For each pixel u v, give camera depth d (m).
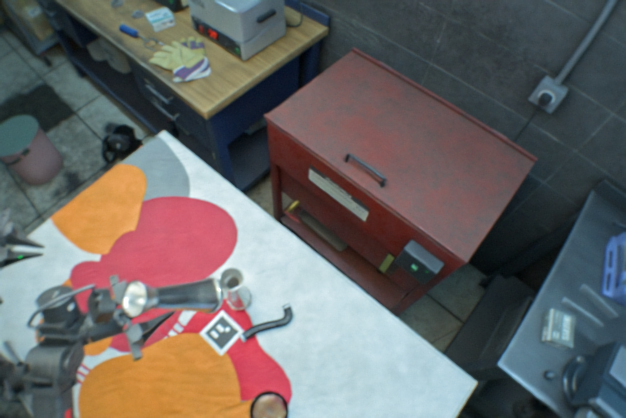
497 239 1.696
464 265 1.974
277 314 1.061
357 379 0.976
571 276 1.008
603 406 0.702
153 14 1.539
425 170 1.157
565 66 0.973
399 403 0.945
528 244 1.568
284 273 1.121
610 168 1.077
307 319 1.054
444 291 1.905
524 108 1.178
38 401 0.509
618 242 1.029
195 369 0.988
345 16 1.461
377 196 1.096
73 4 1.674
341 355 1.006
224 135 1.536
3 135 2.001
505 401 1.457
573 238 1.067
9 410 1.600
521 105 1.179
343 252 1.835
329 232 1.884
